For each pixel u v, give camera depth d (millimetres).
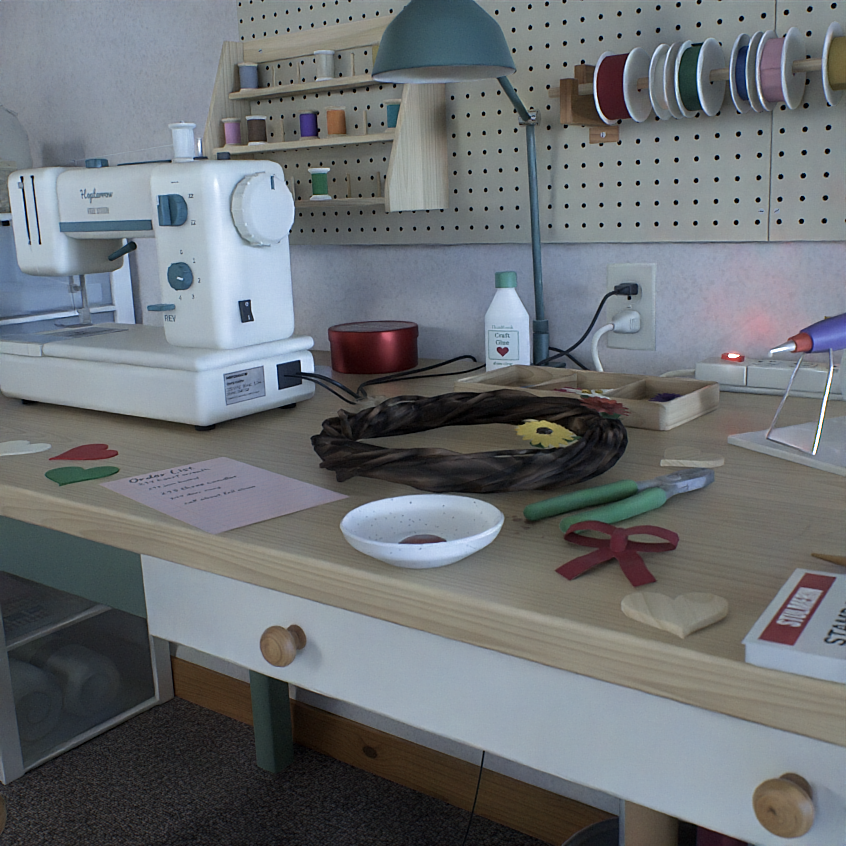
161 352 1099
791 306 1211
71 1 1892
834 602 552
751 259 1228
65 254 1240
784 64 1035
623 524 736
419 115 1372
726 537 699
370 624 711
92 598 955
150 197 1117
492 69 1091
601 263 1349
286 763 1831
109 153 1914
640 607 574
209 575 809
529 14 1313
